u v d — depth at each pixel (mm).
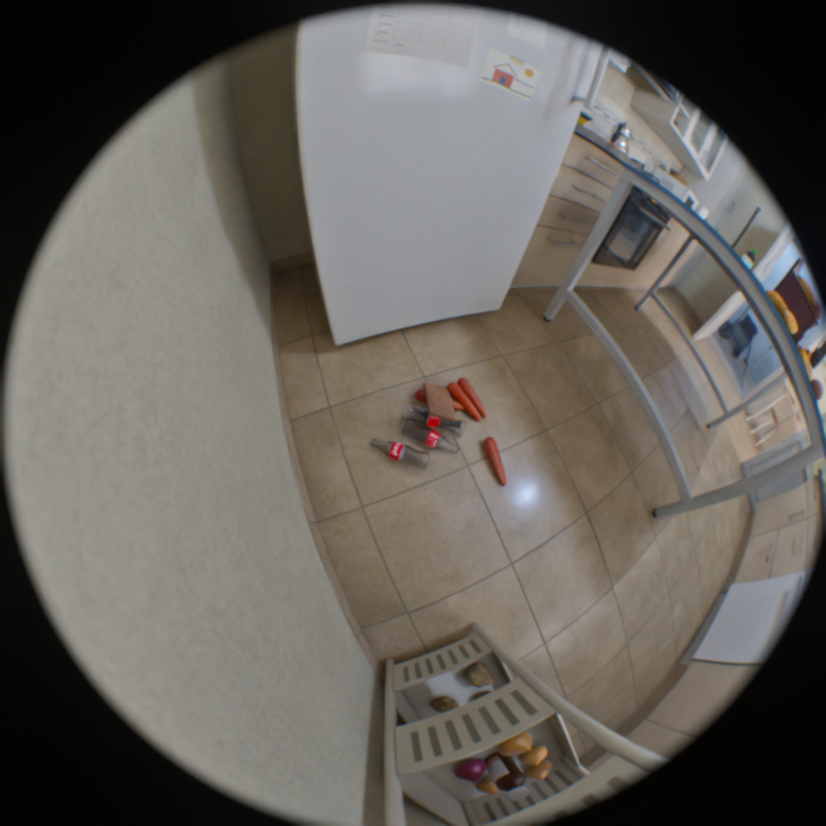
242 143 394
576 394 938
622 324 1230
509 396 892
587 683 463
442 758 130
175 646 76
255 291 671
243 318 521
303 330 924
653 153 568
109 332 97
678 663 402
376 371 876
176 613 99
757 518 602
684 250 760
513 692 243
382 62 115
